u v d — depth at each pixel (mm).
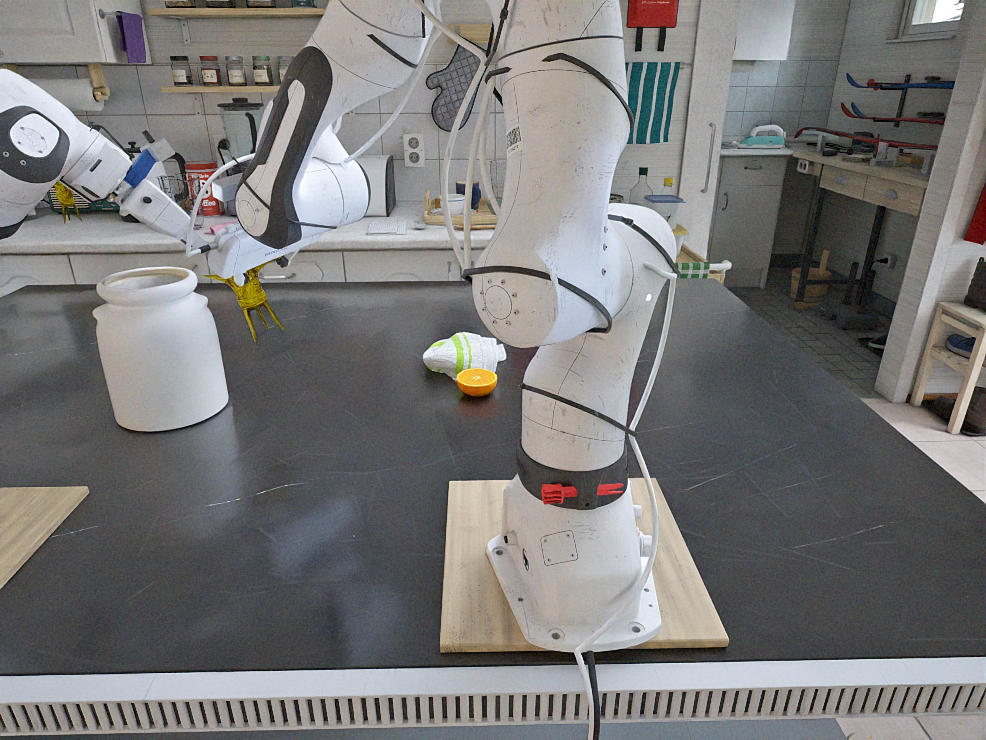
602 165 548
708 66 2303
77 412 1106
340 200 851
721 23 2296
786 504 861
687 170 2447
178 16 2134
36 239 1895
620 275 579
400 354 1332
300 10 2099
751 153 4025
